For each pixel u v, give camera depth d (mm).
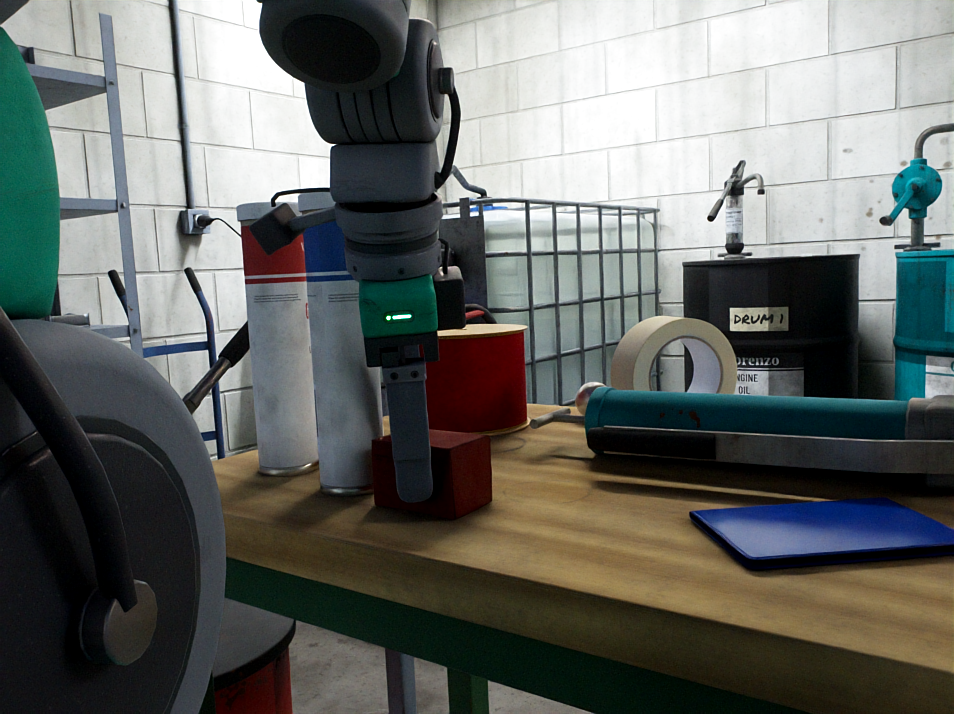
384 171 500
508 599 465
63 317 2242
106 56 2151
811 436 592
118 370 168
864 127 2955
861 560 457
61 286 2532
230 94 3020
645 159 3454
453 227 2541
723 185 3276
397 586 515
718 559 473
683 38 3298
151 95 2761
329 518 588
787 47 3074
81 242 2580
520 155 3808
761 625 387
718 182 3286
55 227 170
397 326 507
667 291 3468
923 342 2381
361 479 644
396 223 501
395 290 505
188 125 2855
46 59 2474
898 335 2520
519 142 3803
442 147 4054
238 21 3039
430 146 503
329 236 620
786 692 377
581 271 2802
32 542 141
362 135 491
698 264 2729
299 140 3299
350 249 526
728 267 2632
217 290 3000
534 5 3675
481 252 2491
